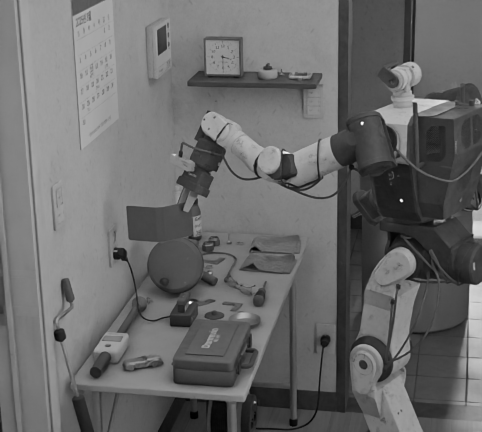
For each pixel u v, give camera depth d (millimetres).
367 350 3460
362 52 6159
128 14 3641
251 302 3665
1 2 2725
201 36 4133
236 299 3691
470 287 5641
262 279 3845
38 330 2983
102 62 3391
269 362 4487
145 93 3870
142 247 3913
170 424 4375
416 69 3258
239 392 3094
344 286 4321
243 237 4233
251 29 4091
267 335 3431
